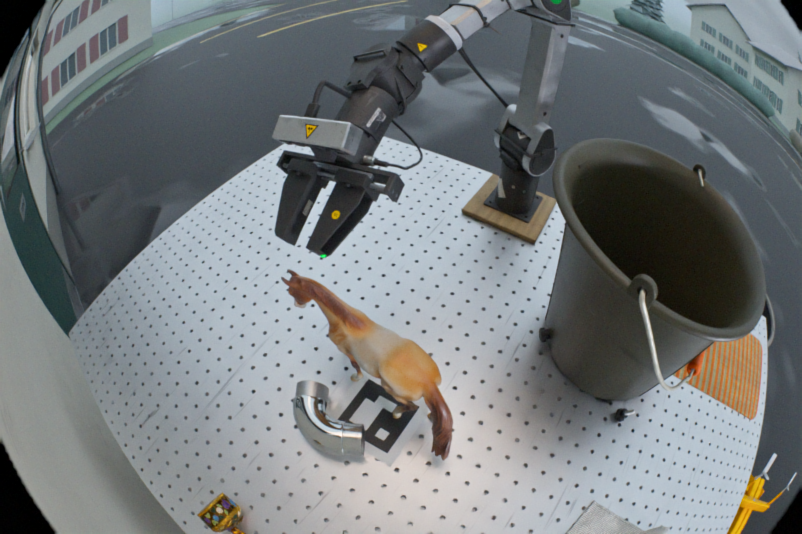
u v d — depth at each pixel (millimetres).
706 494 280
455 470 377
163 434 366
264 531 302
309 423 372
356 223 377
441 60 400
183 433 375
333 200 366
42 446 156
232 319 509
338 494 351
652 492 321
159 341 468
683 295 452
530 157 553
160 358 448
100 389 384
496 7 371
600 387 406
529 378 460
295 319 516
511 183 623
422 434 409
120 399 384
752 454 288
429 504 347
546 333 475
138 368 429
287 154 402
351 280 568
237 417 405
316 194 399
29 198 820
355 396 441
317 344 490
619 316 312
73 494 157
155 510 446
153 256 590
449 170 774
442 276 577
